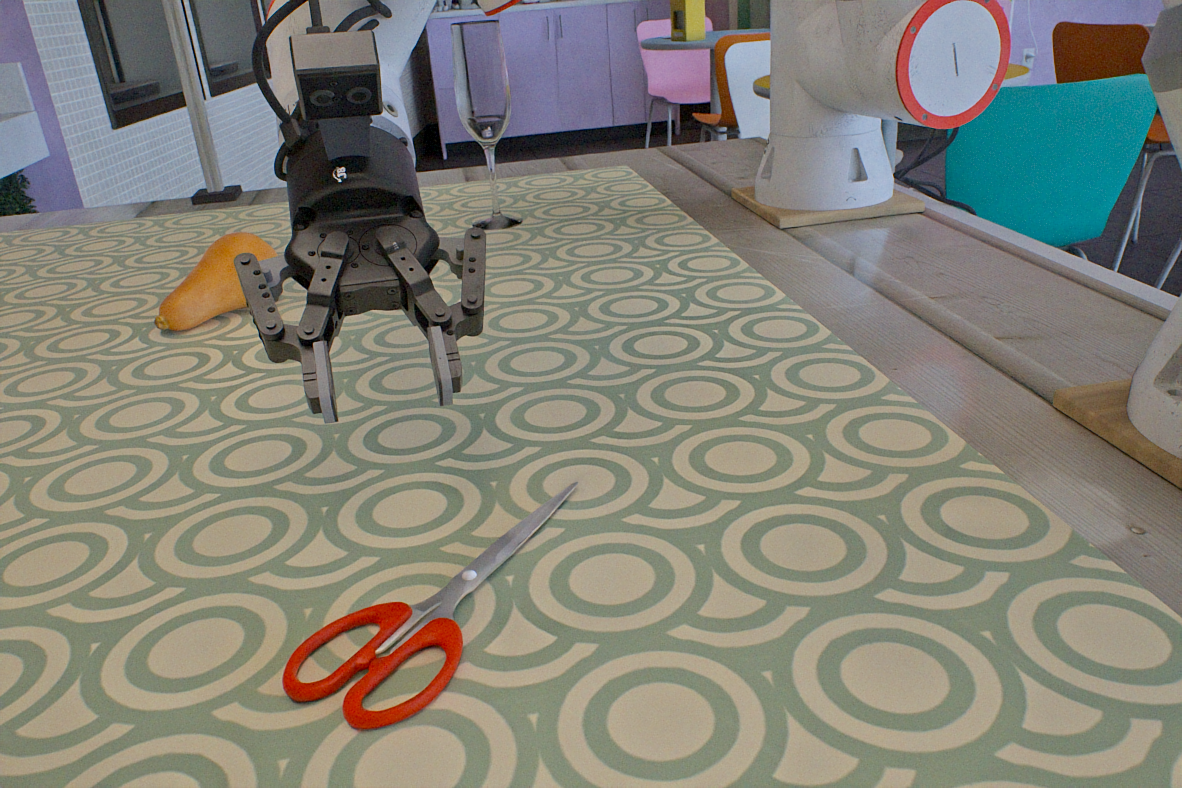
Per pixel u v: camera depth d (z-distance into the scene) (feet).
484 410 1.991
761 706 1.142
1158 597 1.278
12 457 1.950
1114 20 18.185
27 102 6.709
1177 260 10.586
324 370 1.515
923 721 1.100
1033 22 17.919
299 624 1.359
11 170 6.249
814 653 1.221
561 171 4.379
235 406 2.109
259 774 1.101
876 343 2.178
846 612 1.293
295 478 1.772
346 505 1.665
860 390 1.943
